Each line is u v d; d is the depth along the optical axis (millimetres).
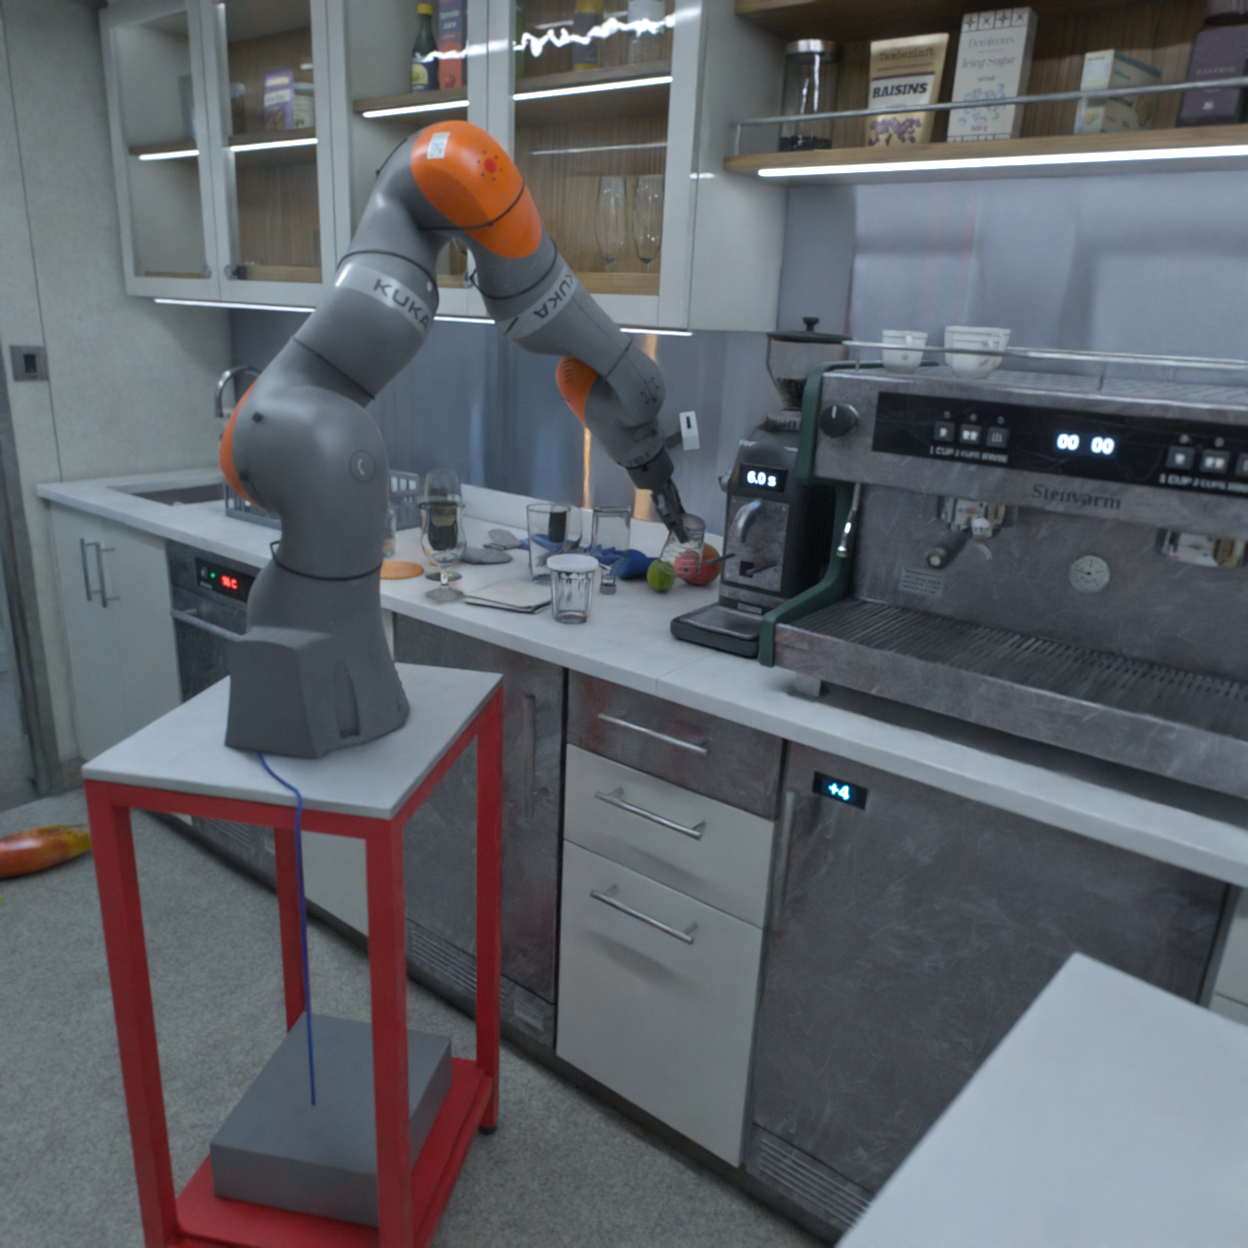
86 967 2170
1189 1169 703
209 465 3053
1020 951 1231
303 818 1147
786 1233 1621
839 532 1516
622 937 1664
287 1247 1394
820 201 1788
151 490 2792
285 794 1140
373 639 1298
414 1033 1672
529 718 1614
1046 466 1183
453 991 2096
